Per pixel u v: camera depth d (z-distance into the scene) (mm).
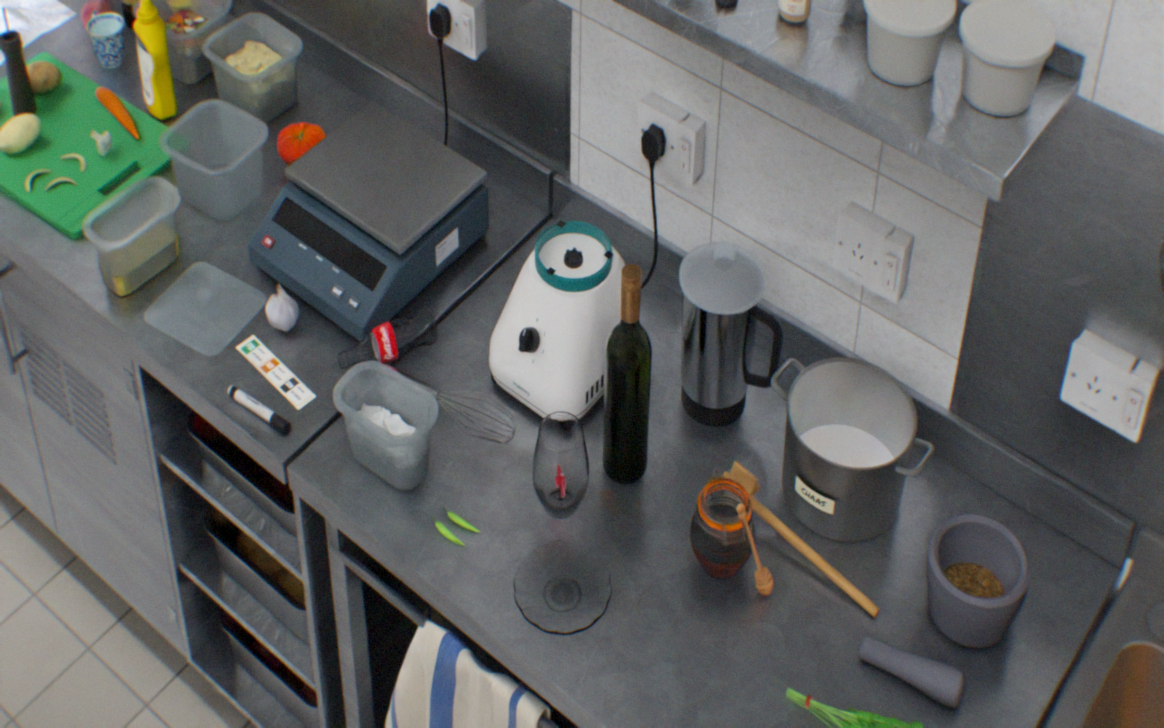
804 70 2062
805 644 2226
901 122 1987
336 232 2682
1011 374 2330
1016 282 2256
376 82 3051
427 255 2676
